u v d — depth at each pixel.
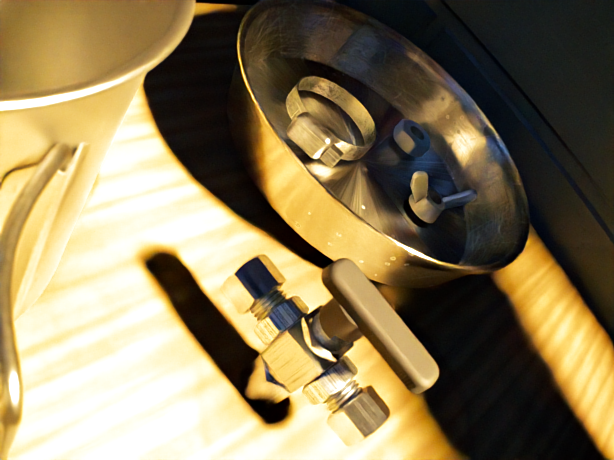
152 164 0.208
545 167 0.344
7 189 0.088
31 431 0.134
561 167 0.338
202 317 0.184
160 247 0.190
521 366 0.262
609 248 0.328
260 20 0.238
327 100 0.275
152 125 0.219
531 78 0.336
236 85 0.214
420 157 0.293
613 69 0.302
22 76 0.162
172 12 0.105
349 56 0.294
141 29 0.124
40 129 0.082
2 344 0.063
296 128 0.231
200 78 0.252
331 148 0.232
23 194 0.076
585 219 0.334
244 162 0.214
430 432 0.208
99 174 0.192
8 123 0.076
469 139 0.295
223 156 0.231
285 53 0.275
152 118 0.222
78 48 0.147
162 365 0.166
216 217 0.211
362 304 0.142
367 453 0.188
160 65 0.242
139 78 0.101
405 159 0.283
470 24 0.352
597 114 0.315
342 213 0.191
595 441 0.263
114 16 0.134
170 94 0.235
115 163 0.199
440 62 0.372
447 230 0.268
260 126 0.197
